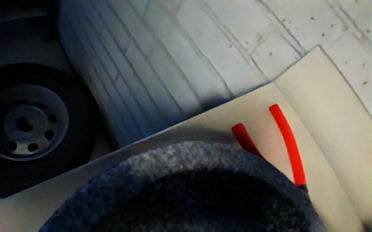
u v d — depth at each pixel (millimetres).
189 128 243
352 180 308
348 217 295
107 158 189
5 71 908
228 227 141
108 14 776
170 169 104
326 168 326
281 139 306
